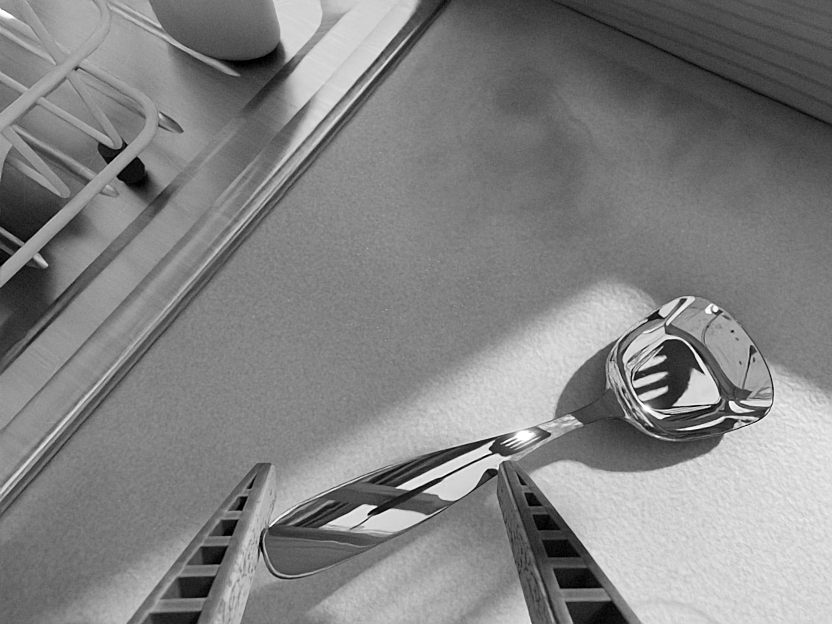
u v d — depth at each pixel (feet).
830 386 0.779
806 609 0.677
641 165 0.909
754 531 0.708
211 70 0.981
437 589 0.676
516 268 0.837
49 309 0.805
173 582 0.412
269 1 0.913
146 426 0.741
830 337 0.805
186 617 0.388
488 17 1.022
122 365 0.770
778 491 0.726
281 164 0.882
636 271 0.838
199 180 0.873
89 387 0.749
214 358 0.777
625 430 0.751
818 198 0.892
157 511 0.703
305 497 0.712
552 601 0.401
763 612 0.675
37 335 0.776
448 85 0.963
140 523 0.697
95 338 0.773
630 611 0.395
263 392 0.760
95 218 0.869
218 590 0.403
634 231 0.864
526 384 0.771
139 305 0.789
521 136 0.926
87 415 0.755
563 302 0.818
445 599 0.672
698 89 0.969
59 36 1.002
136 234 0.837
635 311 0.815
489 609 0.669
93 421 0.742
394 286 0.822
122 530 0.694
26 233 0.857
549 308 0.814
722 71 0.964
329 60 0.968
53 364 0.761
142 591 0.670
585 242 0.855
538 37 1.007
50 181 0.731
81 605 0.664
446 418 0.752
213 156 0.890
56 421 0.731
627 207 0.879
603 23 1.022
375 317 0.803
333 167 0.897
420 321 0.802
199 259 0.819
